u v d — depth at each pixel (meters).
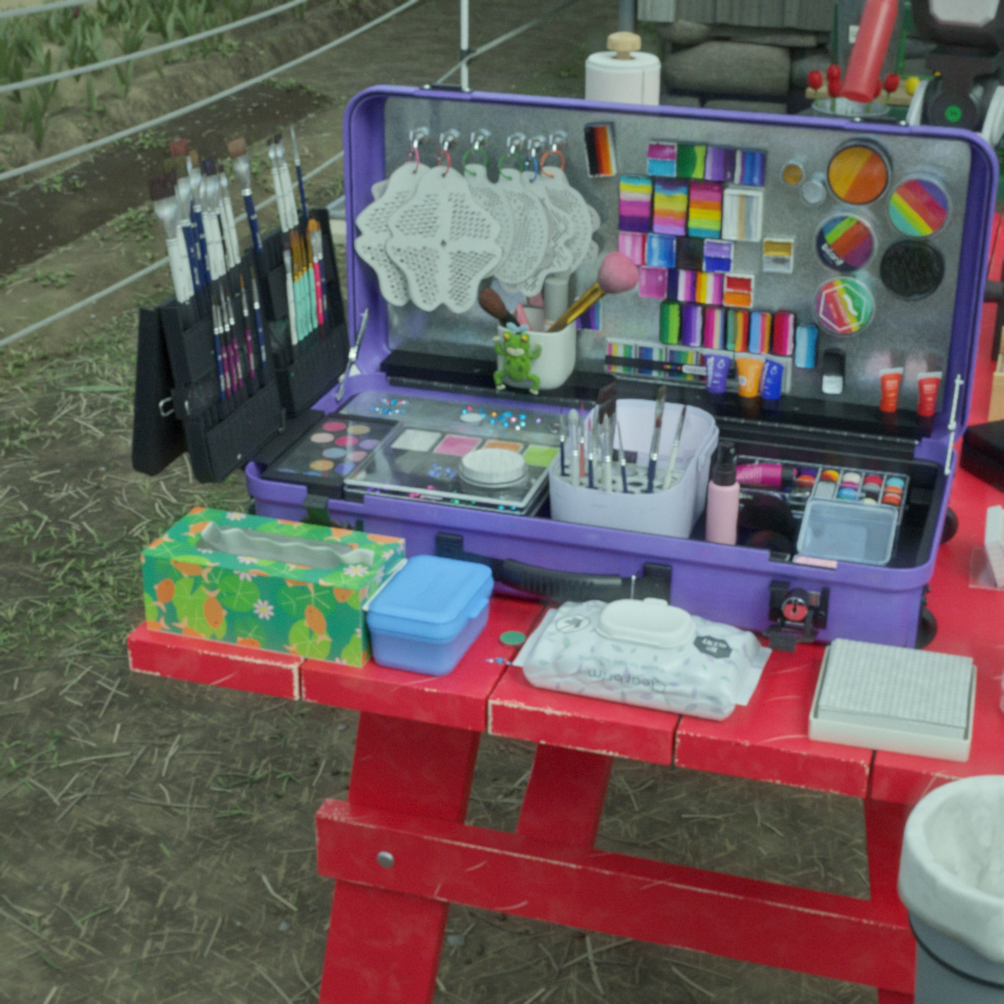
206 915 2.540
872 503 1.896
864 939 1.976
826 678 1.622
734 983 2.416
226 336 1.828
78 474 3.929
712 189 1.957
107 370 4.467
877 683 1.615
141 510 3.763
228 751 2.927
